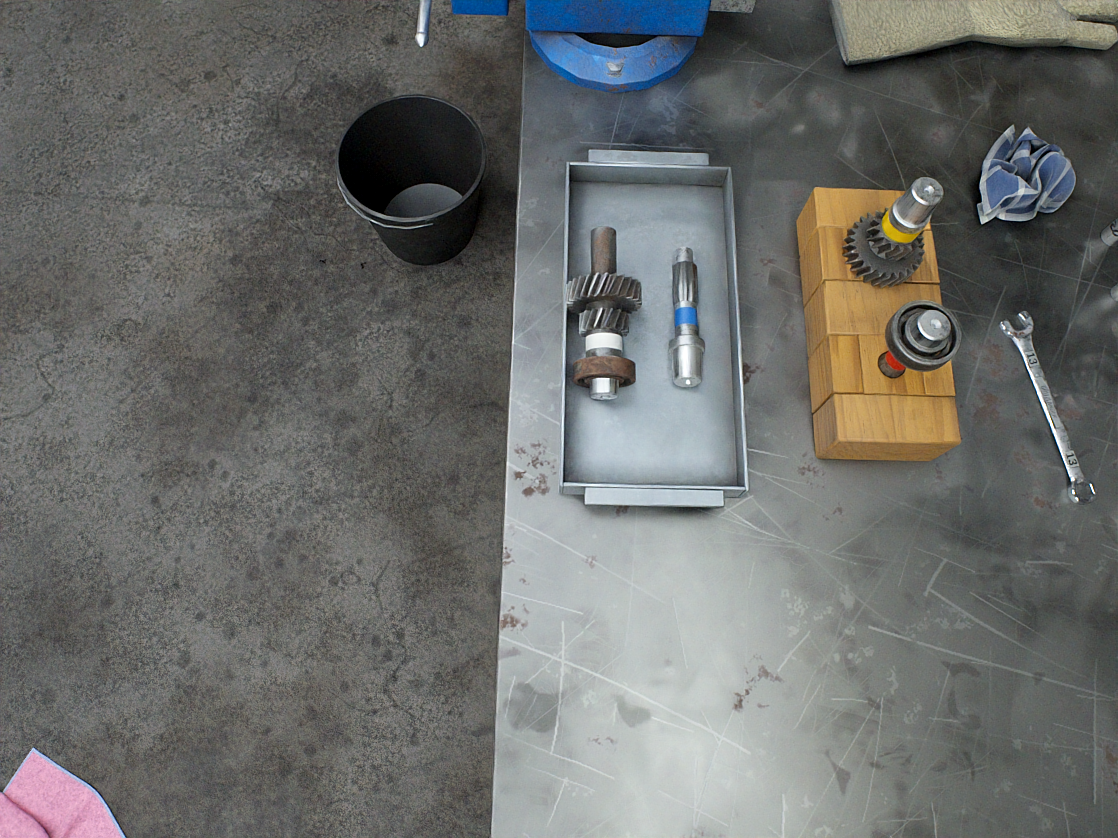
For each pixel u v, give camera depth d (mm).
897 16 810
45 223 1751
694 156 744
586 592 648
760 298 733
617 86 792
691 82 807
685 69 812
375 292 1717
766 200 766
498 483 1594
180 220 1761
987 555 665
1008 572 661
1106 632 647
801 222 741
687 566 656
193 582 1519
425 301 1713
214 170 1802
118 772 1412
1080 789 609
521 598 645
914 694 629
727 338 717
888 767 612
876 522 671
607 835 593
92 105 1851
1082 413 706
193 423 1617
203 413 1624
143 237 1746
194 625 1495
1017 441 696
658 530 665
